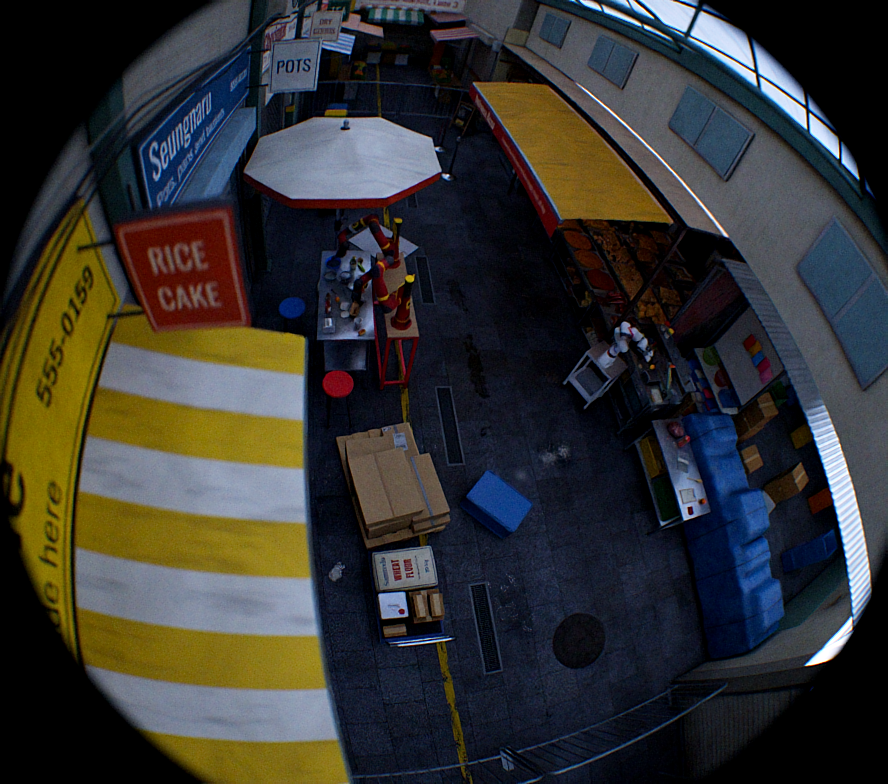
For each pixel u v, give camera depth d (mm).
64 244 832
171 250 1198
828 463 2677
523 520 4487
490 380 5350
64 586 816
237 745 939
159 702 864
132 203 1336
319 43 2693
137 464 1304
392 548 4043
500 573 4127
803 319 2742
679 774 2864
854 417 2200
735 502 3988
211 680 1057
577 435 5207
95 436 1217
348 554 3910
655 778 2856
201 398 1622
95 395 1280
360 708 3089
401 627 3390
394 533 4010
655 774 2894
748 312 4612
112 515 1138
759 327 4443
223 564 1340
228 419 1648
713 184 3575
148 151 1456
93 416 1241
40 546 735
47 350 904
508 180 8176
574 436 5190
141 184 1506
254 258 5281
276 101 5436
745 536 3769
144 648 959
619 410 5370
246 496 1531
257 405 1753
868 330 1975
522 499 4271
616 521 4695
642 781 2841
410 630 3494
